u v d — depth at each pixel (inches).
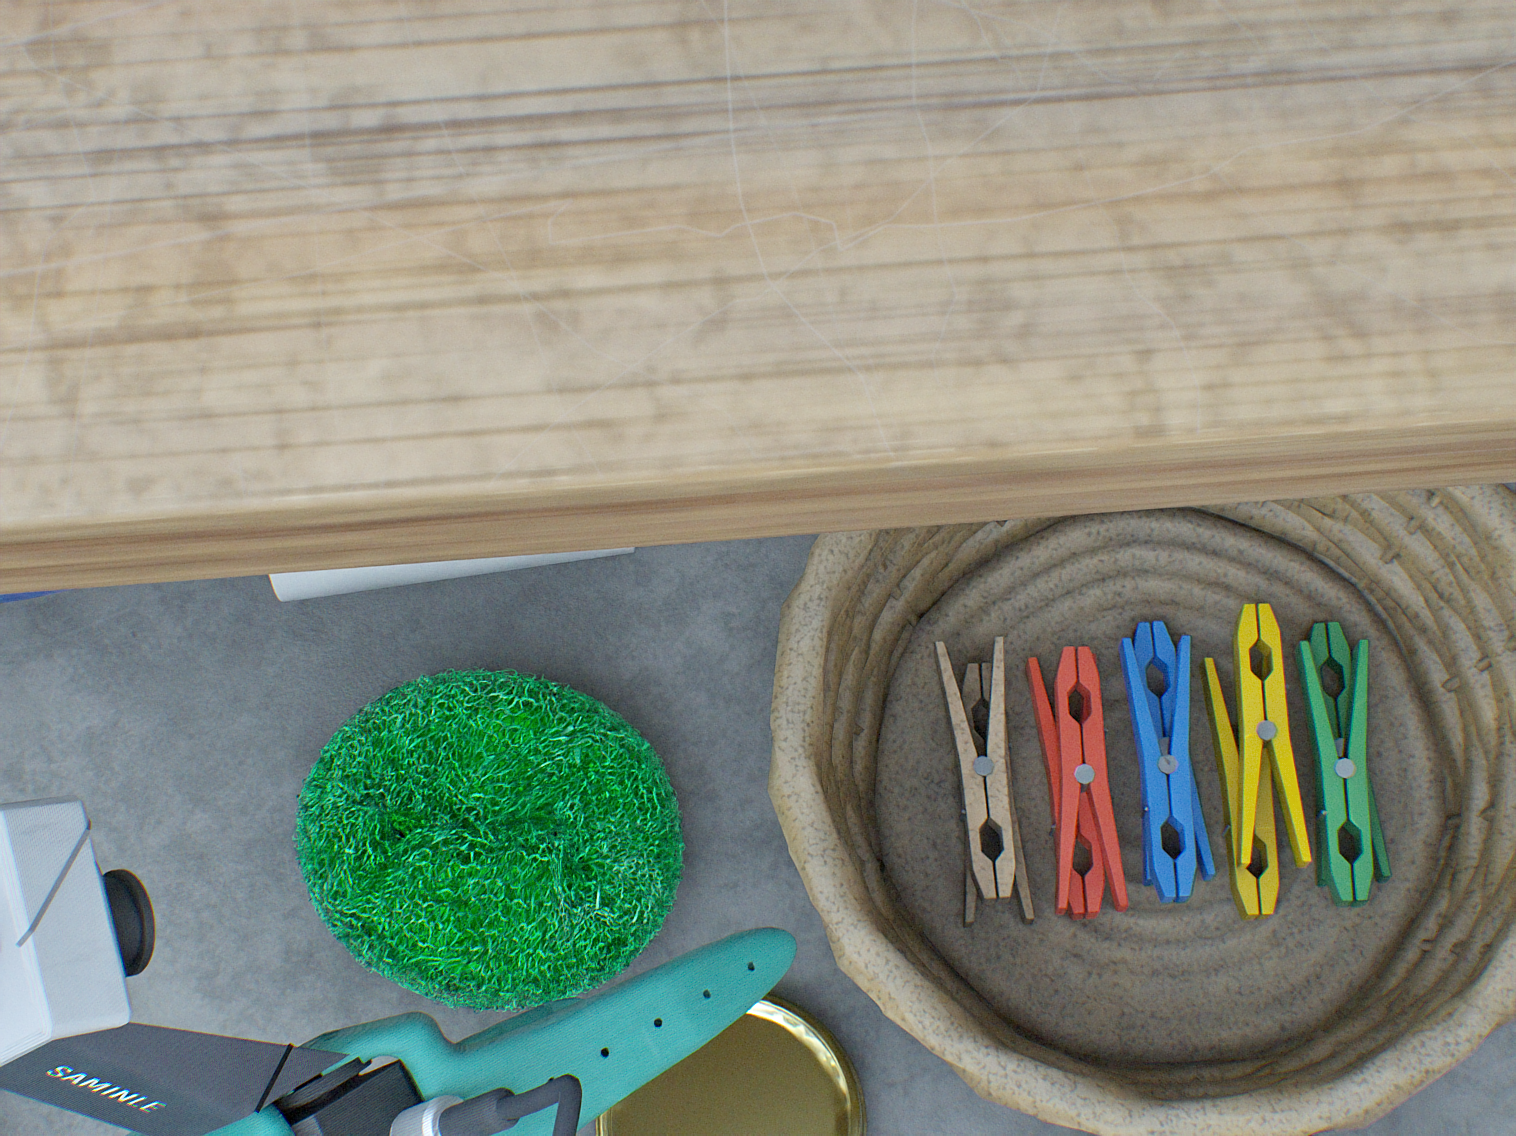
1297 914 32.09
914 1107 31.79
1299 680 32.32
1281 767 31.67
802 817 29.74
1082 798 32.01
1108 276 10.78
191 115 11.01
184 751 33.02
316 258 10.84
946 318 10.74
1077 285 10.77
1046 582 33.12
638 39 11.07
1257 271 10.77
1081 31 11.06
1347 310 10.73
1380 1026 30.78
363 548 11.10
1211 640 32.97
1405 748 32.60
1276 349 10.69
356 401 10.68
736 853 32.61
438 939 31.14
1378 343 10.69
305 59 11.07
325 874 31.42
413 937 31.46
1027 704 32.73
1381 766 32.53
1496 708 31.86
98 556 10.95
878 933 29.43
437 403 10.67
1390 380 10.65
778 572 33.52
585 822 32.68
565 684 33.18
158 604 33.51
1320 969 31.85
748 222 10.86
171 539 10.82
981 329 10.72
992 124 10.96
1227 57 11.02
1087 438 10.61
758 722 33.02
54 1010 17.33
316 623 33.42
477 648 33.31
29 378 10.72
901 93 11.00
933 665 32.94
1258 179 10.88
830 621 30.61
